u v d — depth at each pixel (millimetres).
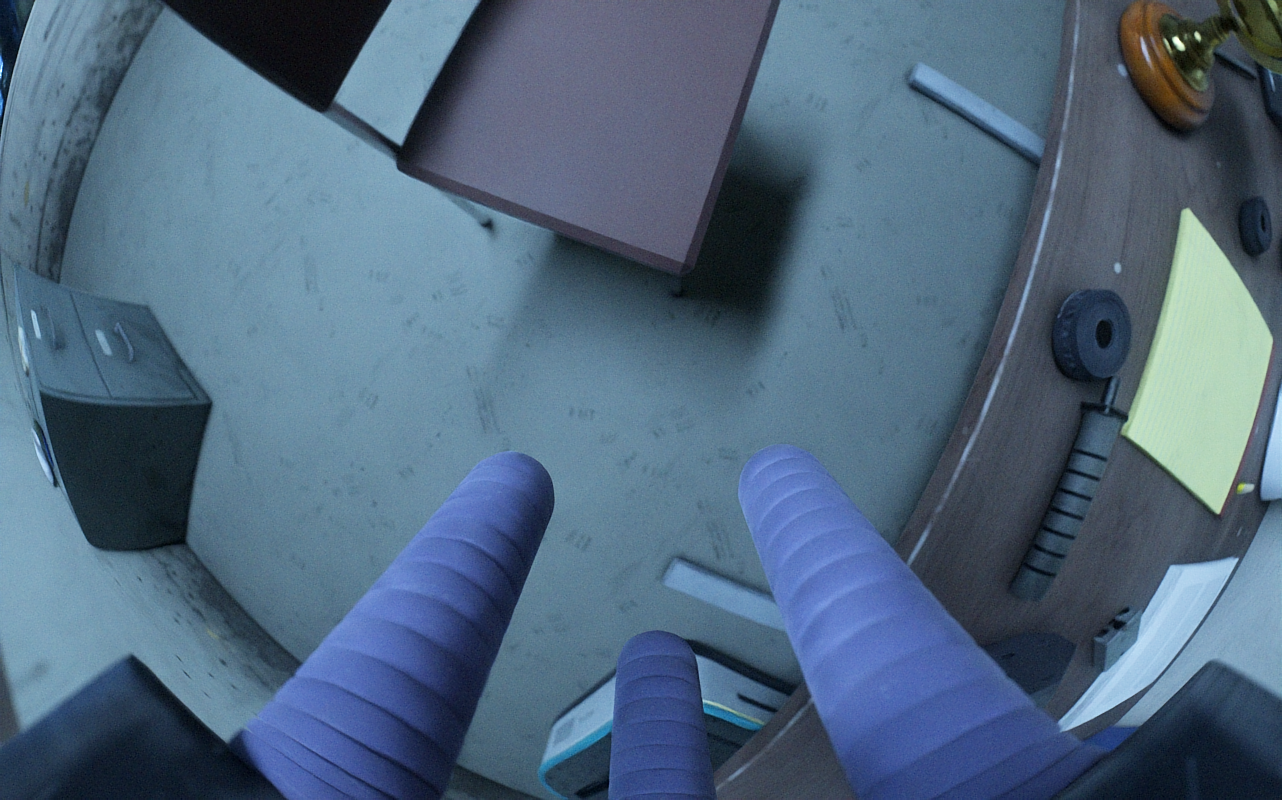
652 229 534
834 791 163
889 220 1038
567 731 570
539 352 940
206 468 790
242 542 745
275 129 1045
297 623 696
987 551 227
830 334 970
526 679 733
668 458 895
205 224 967
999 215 1052
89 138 969
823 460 901
